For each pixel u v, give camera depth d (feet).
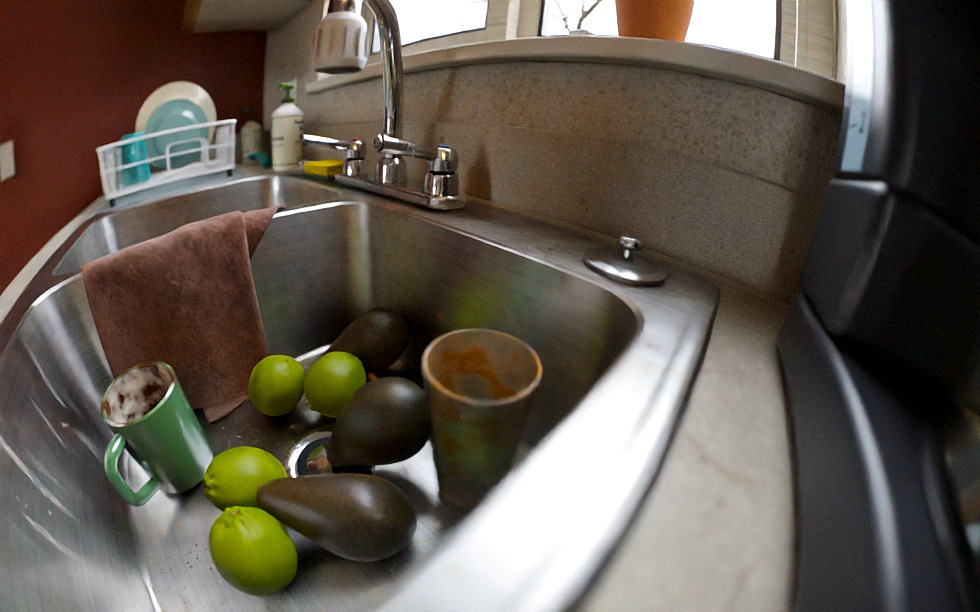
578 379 0.838
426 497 0.831
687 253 0.933
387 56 1.008
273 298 1.111
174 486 0.596
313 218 1.147
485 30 1.475
